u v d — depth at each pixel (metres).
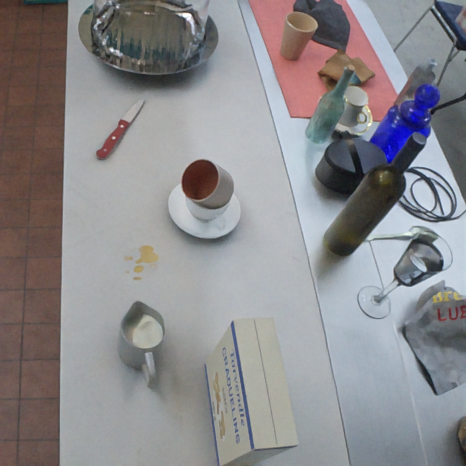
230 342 0.671
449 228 0.971
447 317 0.830
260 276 0.910
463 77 2.585
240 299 0.889
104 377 0.825
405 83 1.059
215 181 0.909
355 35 1.230
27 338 1.841
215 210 0.883
